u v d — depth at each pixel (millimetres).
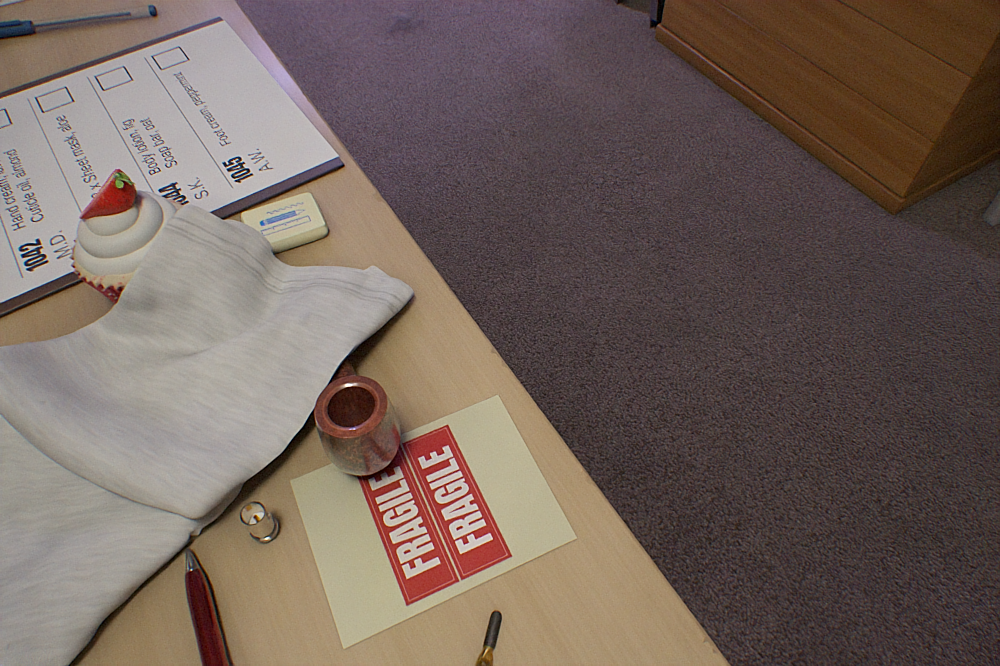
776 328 1474
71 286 428
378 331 402
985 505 1240
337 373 365
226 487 324
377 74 2038
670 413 1364
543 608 311
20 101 535
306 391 357
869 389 1382
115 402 364
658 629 305
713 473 1290
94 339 394
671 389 1395
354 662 301
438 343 396
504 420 366
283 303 406
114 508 332
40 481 347
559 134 1858
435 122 1902
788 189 1712
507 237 1648
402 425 366
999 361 1411
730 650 1115
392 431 323
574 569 321
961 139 1559
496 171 1781
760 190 1713
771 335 1464
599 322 1496
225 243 396
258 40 579
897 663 1097
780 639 1122
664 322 1491
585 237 1640
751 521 1235
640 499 1265
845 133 1675
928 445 1309
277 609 314
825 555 1197
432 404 373
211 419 354
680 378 1410
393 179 1776
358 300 393
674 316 1500
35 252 442
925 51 1427
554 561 323
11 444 351
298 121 510
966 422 1335
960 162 1654
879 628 1128
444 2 2254
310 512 340
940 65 1411
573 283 1561
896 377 1396
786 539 1215
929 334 1454
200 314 388
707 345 1454
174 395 363
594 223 1665
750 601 1157
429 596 315
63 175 484
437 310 410
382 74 2037
